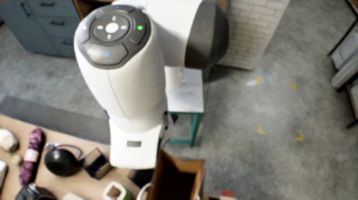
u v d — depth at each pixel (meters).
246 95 1.947
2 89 1.908
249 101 1.907
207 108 1.849
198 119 1.111
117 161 0.240
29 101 1.834
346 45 2.014
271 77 2.091
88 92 1.915
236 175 1.511
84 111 1.793
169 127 0.358
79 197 0.614
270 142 1.672
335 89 2.031
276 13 1.488
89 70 0.150
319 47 2.426
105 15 0.157
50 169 0.593
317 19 2.819
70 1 1.392
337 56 2.176
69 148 0.708
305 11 2.925
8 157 0.669
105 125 1.721
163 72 0.194
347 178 1.477
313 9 2.988
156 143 0.247
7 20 1.687
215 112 1.827
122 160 0.240
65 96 1.881
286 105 1.893
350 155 1.597
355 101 1.705
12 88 1.919
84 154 0.699
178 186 0.647
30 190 0.503
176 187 0.645
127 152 0.242
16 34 1.876
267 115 1.824
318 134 1.719
